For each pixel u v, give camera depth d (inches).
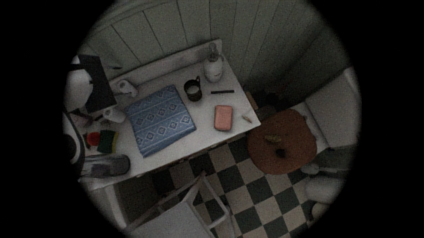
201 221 15.96
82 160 5.90
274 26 22.04
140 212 30.55
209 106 19.97
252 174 45.81
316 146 30.82
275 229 40.05
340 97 24.29
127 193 29.52
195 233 14.81
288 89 50.20
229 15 16.97
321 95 29.12
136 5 10.98
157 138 18.35
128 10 11.29
